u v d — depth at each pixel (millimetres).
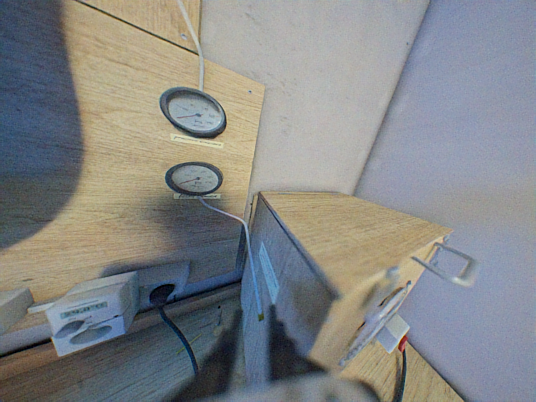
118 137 185
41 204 174
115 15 154
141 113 187
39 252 188
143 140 197
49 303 203
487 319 246
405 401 243
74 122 164
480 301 254
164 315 251
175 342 277
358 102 385
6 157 151
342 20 286
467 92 298
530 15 241
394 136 423
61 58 146
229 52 220
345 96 357
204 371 60
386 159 437
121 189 204
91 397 206
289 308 132
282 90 279
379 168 454
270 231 210
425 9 381
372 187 469
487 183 262
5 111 142
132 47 165
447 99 325
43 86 147
